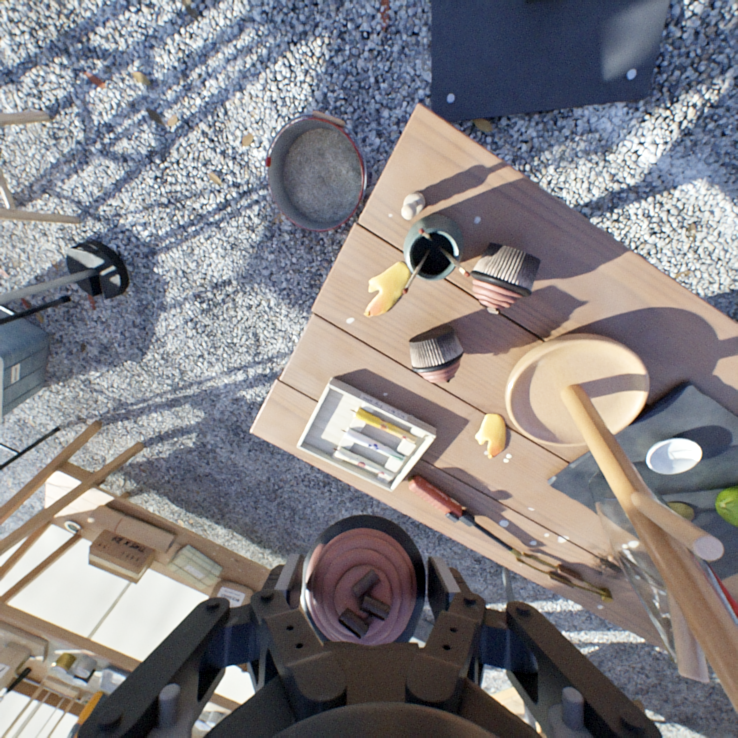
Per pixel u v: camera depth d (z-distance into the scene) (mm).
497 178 359
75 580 1823
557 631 122
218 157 1116
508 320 428
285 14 923
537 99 906
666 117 903
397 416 503
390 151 1026
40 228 1334
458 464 551
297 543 2054
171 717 91
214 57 988
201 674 124
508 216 374
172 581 2027
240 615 134
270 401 551
